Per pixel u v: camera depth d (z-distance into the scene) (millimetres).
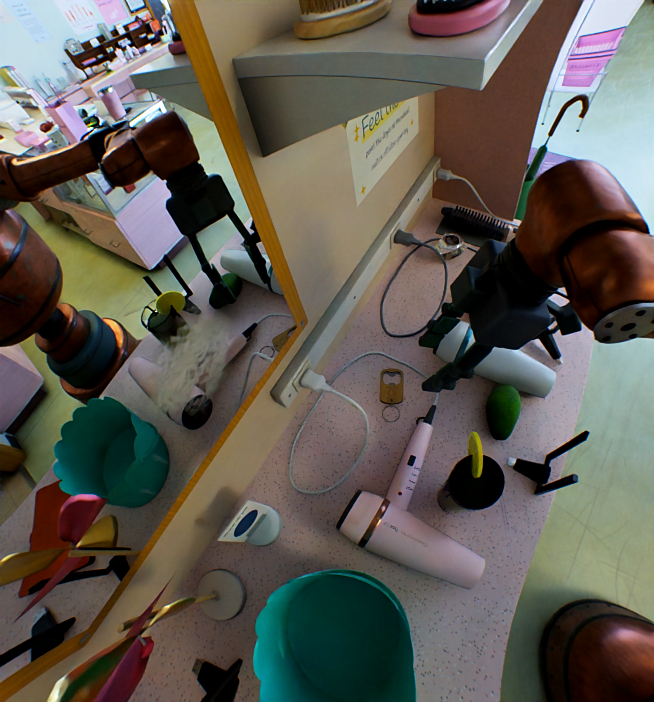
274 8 239
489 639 370
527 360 515
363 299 684
